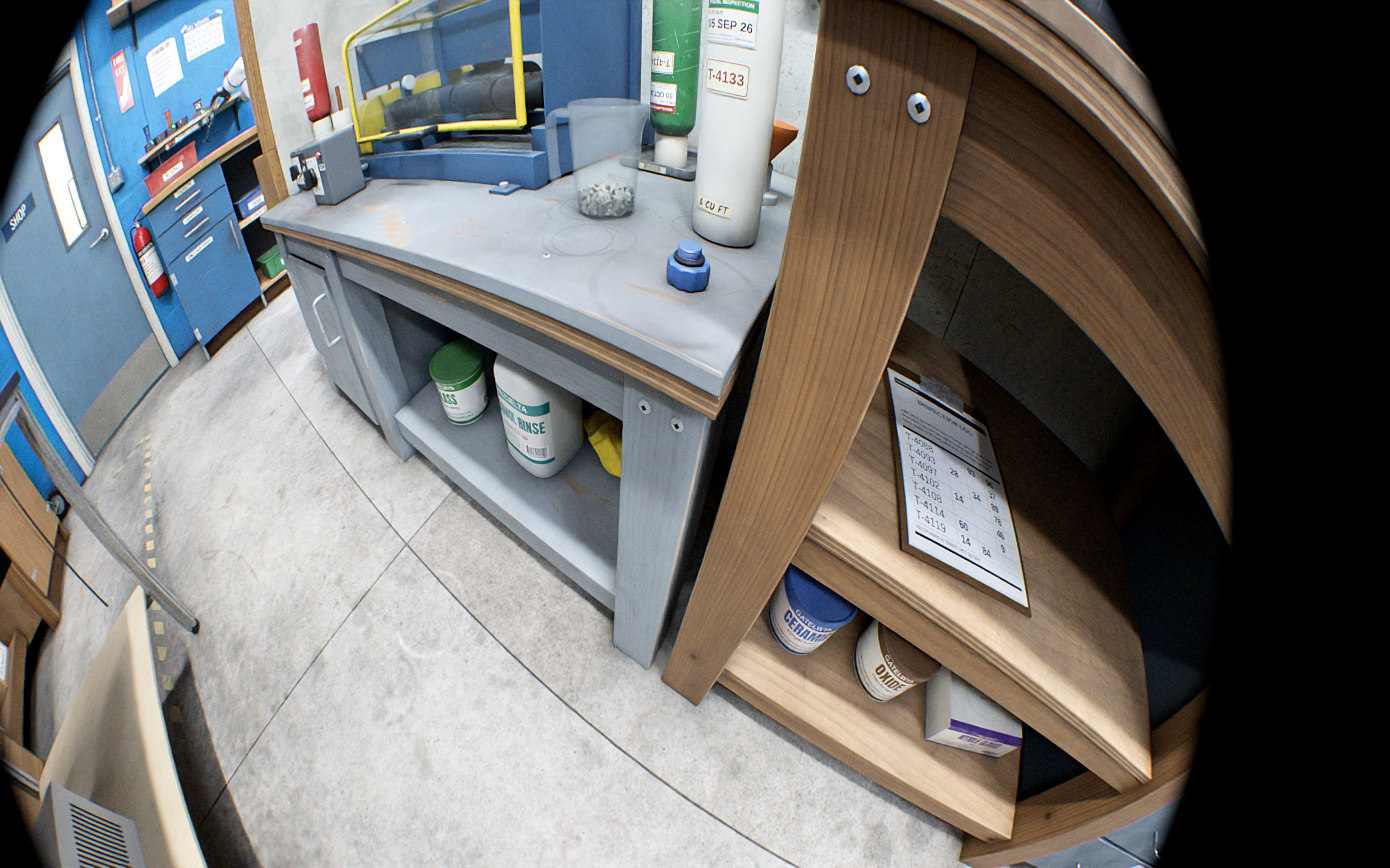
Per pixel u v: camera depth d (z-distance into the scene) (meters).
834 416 0.255
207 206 1.218
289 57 0.645
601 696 0.736
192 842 0.299
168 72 0.773
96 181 0.642
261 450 1.127
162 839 0.273
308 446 1.126
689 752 0.670
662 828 0.594
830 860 0.519
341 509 0.983
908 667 0.454
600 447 0.844
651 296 0.327
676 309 0.315
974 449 0.391
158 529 0.917
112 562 0.805
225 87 0.992
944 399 0.440
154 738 0.371
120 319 1.158
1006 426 0.430
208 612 0.770
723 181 0.348
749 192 0.350
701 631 0.542
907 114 0.124
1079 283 0.093
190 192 1.088
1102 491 0.345
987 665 0.264
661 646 0.790
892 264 0.175
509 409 0.764
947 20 0.076
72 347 0.835
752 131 0.307
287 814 0.540
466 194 0.530
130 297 1.187
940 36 0.087
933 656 0.314
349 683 0.723
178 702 0.606
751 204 0.360
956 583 0.295
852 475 0.375
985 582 0.284
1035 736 0.427
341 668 0.740
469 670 0.760
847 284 0.201
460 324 0.517
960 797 0.409
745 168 0.333
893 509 0.349
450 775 0.641
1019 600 0.266
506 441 0.912
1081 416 0.388
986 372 0.541
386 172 0.677
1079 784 0.217
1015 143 0.091
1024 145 0.087
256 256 1.959
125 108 0.615
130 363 1.319
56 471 0.274
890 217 0.162
